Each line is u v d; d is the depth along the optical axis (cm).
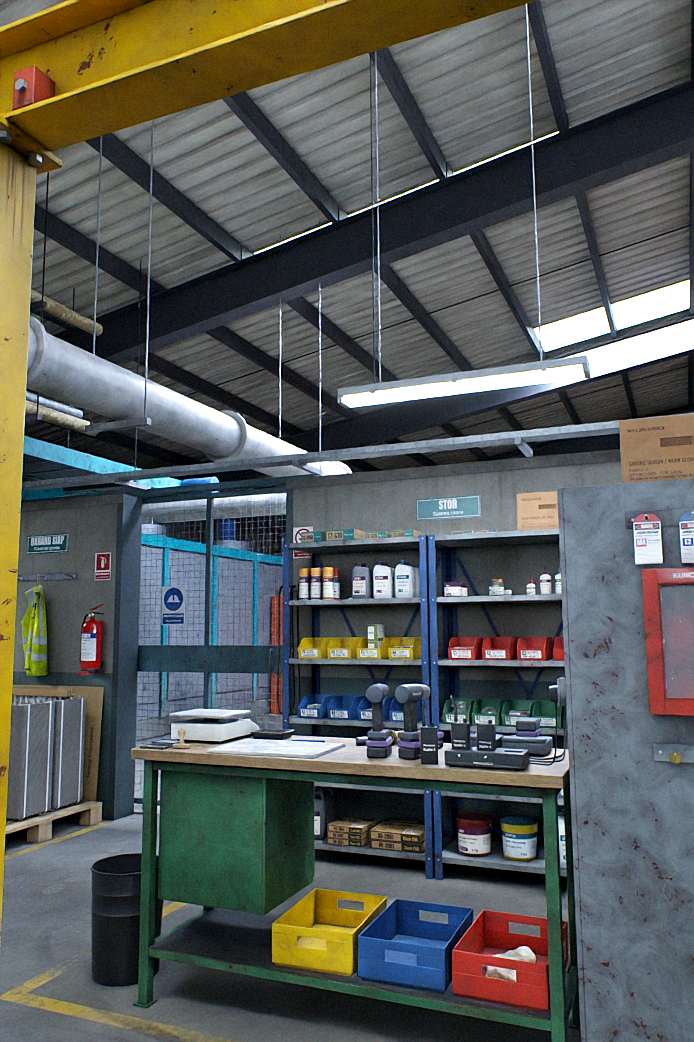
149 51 110.3
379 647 473.0
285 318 911.4
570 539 246.3
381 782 265.4
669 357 1065.0
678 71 614.0
